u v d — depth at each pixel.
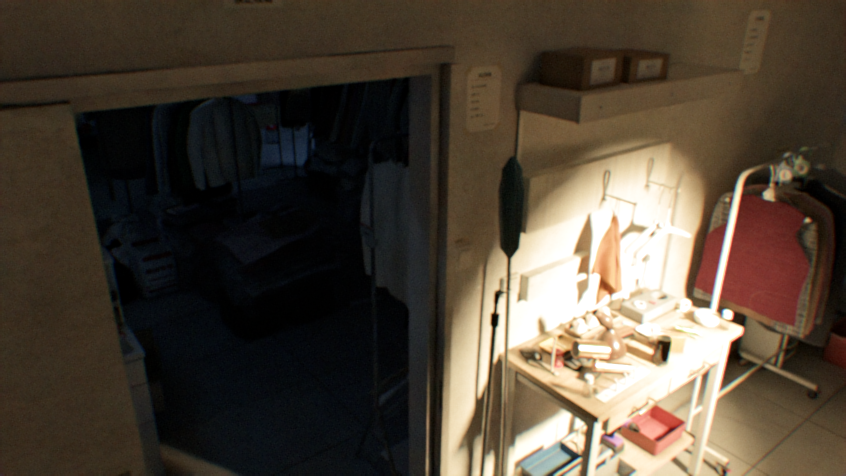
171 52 1.432
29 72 1.278
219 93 1.528
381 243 2.715
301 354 4.035
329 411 3.513
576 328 2.680
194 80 1.433
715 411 3.535
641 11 2.432
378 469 2.994
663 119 2.760
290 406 3.551
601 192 2.557
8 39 1.240
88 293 1.439
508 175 2.125
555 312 2.711
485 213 2.244
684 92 2.278
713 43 2.818
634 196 2.717
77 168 1.344
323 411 3.513
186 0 1.417
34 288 1.366
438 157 2.025
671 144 2.865
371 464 3.034
